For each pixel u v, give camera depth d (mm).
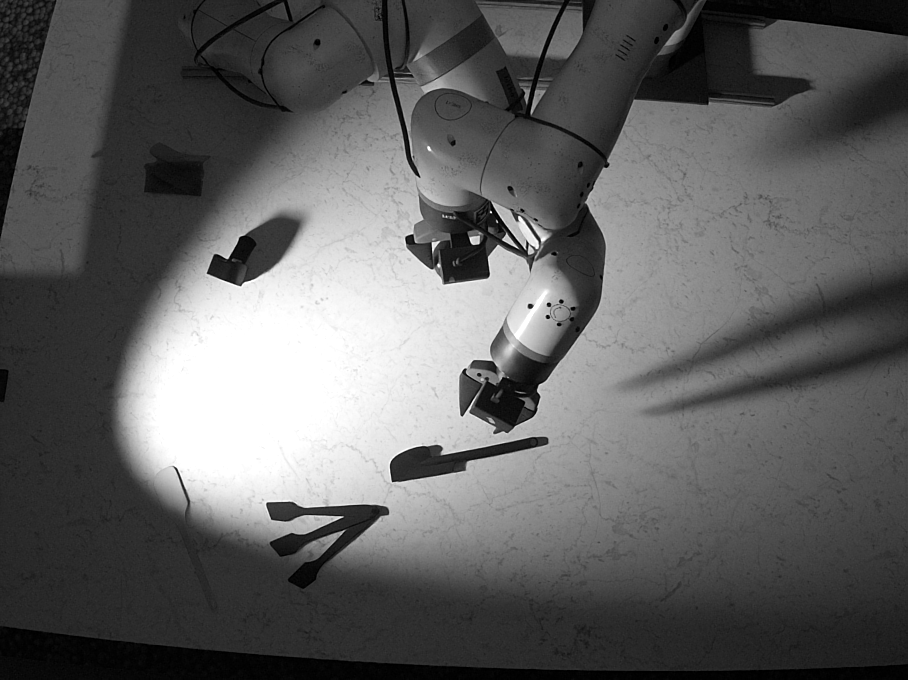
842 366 1258
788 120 1362
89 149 1336
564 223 803
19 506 1193
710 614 1167
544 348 973
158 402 1235
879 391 1249
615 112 773
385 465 1216
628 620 1165
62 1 1410
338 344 1259
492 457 1220
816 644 1155
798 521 1200
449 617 1164
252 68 896
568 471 1216
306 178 1325
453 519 1198
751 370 1256
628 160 1338
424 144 819
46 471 1206
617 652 1154
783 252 1303
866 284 1292
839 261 1301
